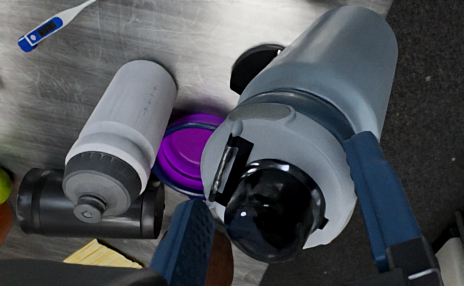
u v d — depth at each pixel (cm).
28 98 49.2
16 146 55.3
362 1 37.3
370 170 11.3
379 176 10.9
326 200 13.9
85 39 42.9
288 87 16.1
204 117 45.9
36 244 72.7
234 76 43.6
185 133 50.3
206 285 52.4
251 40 41.1
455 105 141.5
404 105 144.2
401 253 8.3
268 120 13.5
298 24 39.5
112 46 43.2
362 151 12.3
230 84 44.0
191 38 41.6
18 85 48.0
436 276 7.6
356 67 18.0
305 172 13.6
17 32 42.9
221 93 45.9
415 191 173.6
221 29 40.6
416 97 141.3
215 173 15.7
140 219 50.8
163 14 40.2
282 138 13.4
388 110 146.4
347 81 16.5
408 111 145.7
